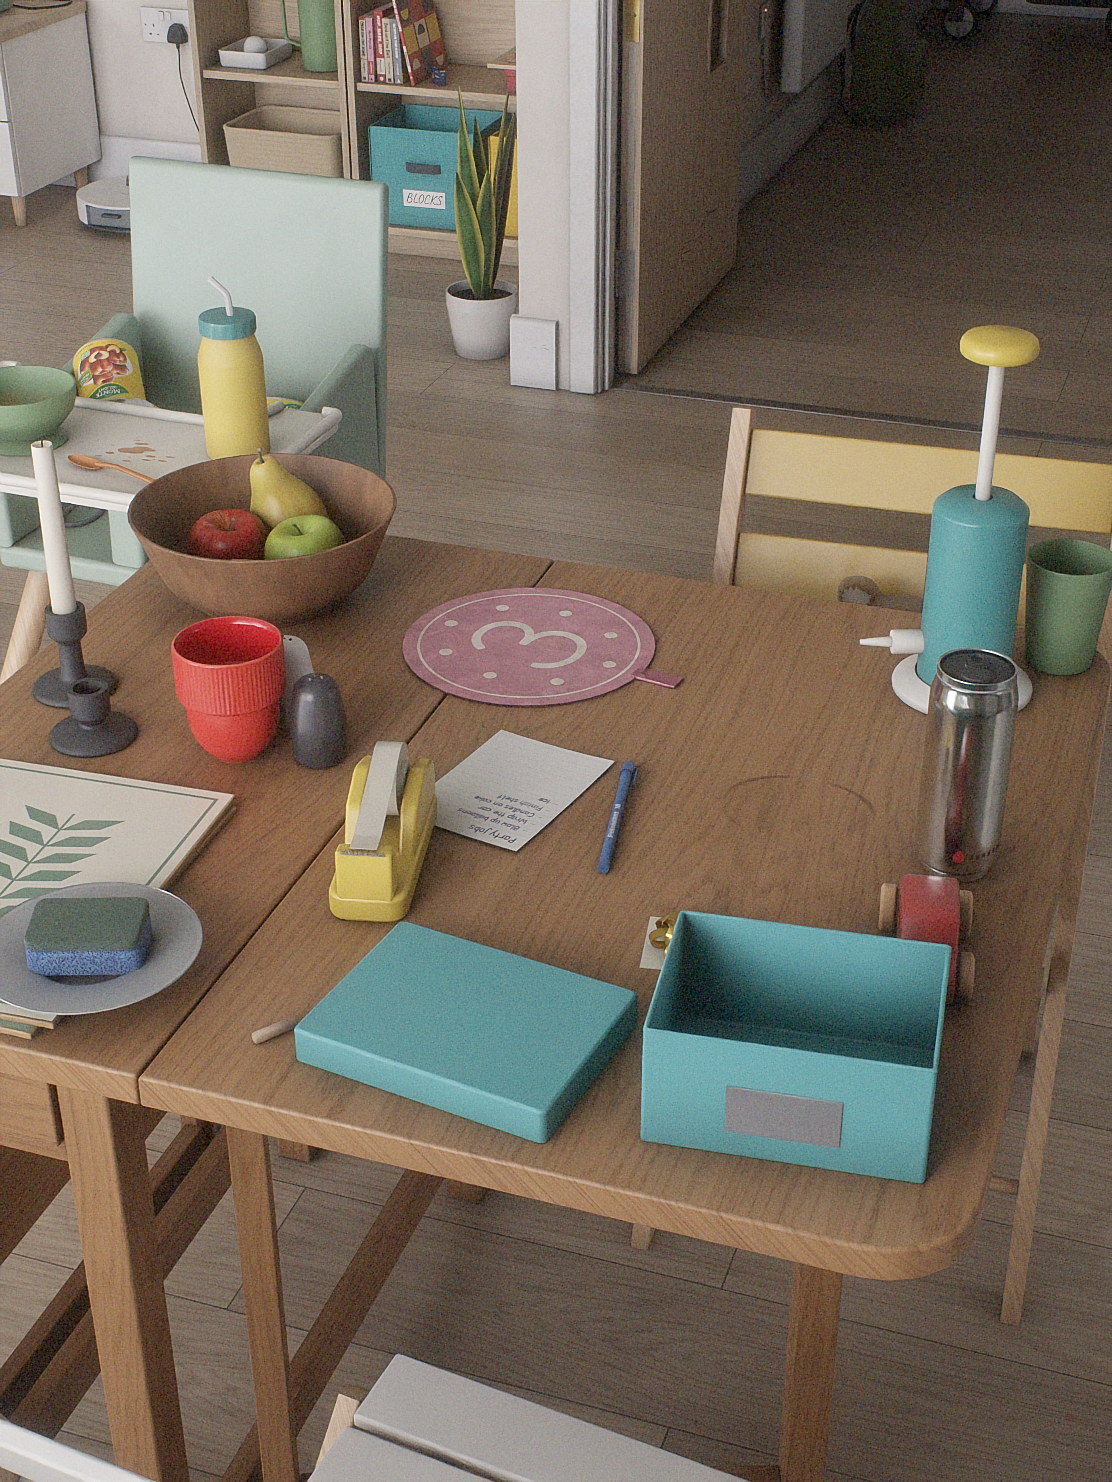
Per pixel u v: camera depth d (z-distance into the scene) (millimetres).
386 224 2453
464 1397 1448
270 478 1856
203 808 1554
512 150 4468
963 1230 1188
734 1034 1333
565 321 4353
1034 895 1474
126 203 5347
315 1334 1915
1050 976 2088
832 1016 1323
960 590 1652
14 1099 1421
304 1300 2155
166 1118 2401
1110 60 7115
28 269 5139
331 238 2472
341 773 1617
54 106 5438
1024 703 1702
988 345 1563
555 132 4162
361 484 1903
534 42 4088
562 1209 2270
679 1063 1213
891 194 5710
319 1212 2267
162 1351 1548
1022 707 1701
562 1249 2218
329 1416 2023
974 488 1664
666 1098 1228
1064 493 2057
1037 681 1747
